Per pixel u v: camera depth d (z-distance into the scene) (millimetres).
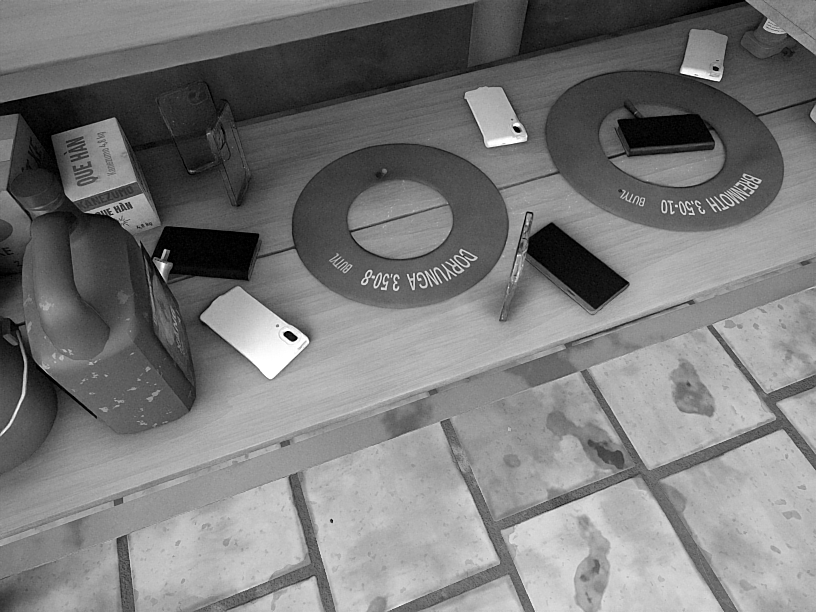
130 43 232
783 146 1027
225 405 760
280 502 926
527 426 996
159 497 717
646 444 977
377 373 785
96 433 740
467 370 787
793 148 1024
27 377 646
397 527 905
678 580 862
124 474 711
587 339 1090
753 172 985
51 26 217
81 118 1124
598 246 905
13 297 856
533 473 951
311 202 953
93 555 885
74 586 862
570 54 1181
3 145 803
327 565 875
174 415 732
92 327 567
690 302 1137
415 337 816
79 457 723
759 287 887
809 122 1062
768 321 1110
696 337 1091
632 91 1102
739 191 961
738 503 923
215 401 763
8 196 765
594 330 830
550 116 1064
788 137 1040
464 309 841
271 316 821
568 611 840
